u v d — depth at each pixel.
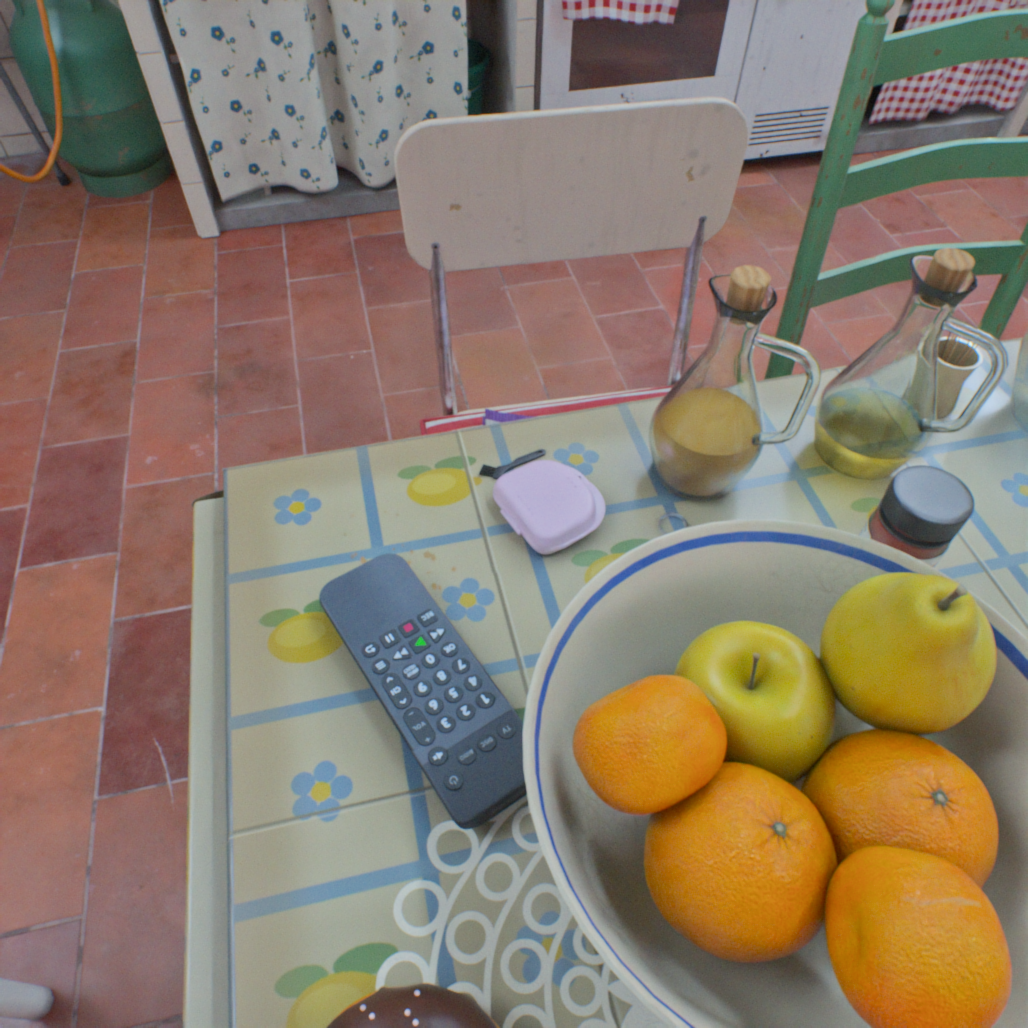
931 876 0.267
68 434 1.624
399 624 0.457
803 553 0.400
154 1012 0.992
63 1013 0.991
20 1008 0.937
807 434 0.584
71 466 1.569
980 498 0.546
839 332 1.835
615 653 0.403
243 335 1.824
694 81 2.028
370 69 1.826
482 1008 0.357
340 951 0.371
